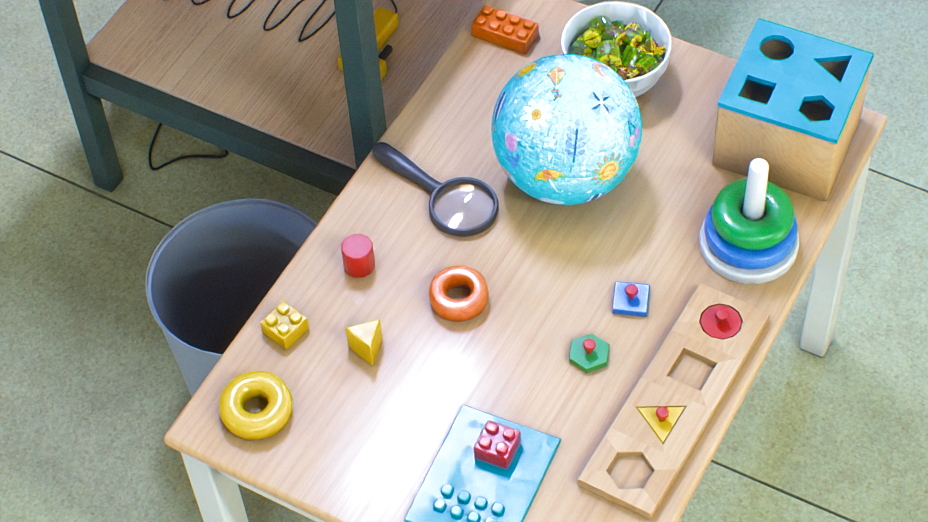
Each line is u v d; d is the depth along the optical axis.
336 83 2.678
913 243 2.812
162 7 2.786
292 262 2.215
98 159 2.873
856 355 2.695
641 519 1.989
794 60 2.216
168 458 2.639
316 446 2.061
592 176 2.140
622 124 2.136
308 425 2.078
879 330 2.720
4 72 3.104
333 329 2.154
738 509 2.553
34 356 2.754
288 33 2.741
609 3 2.357
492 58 2.397
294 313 2.136
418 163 2.297
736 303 2.135
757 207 2.128
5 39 3.151
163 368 2.732
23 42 3.144
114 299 2.811
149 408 2.691
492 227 2.233
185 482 2.615
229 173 2.949
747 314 2.126
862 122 2.308
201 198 2.921
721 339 2.109
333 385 2.108
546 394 2.089
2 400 2.709
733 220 2.134
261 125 2.636
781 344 2.713
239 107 2.658
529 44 2.396
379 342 2.130
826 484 2.570
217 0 2.790
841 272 2.527
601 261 2.196
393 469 2.039
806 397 2.656
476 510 2.000
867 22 3.090
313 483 2.033
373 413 2.084
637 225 2.226
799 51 2.225
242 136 2.632
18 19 3.178
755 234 2.122
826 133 2.146
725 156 2.251
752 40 2.238
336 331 2.152
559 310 2.157
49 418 2.687
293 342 2.143
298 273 2.204
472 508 2.002
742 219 2.136
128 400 2.701
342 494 2.023
